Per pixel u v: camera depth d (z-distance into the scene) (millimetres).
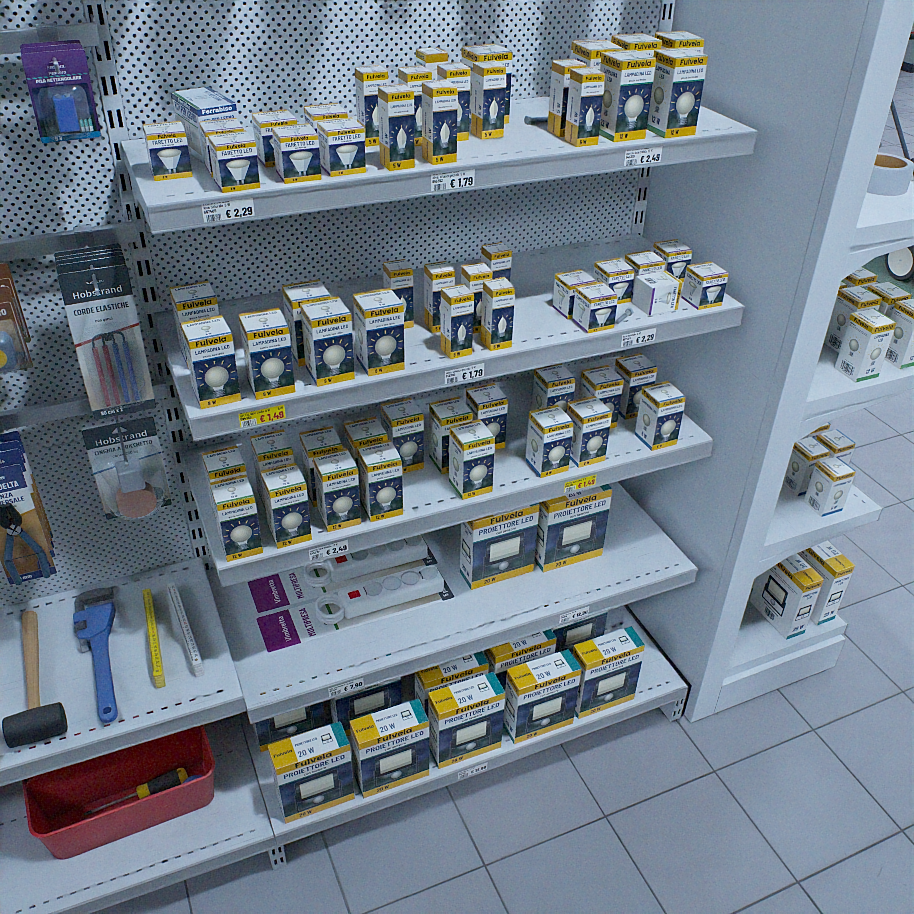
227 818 1829
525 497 1687
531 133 1458
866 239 1530
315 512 1610
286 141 1215
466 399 1746
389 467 1535
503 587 1919
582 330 1548
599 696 2025
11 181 1367
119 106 1369
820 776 2103
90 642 1692
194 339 1265
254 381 1333
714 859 1933
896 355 1820
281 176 1256
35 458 1641
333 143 1247
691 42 1500
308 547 1537
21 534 1491
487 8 1513
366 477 1542
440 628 1821
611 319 1542
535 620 1843
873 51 1292
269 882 1875
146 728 1567
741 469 1806
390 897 1855
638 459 1757
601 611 1917
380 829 1979
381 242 1680
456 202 1696
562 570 1964
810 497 2034
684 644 2162
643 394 1758
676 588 2139
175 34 1346
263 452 1542
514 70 1595
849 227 1474
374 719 1807
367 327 1361
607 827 1992
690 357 1881
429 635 1805
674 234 1835
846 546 2765
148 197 1200
